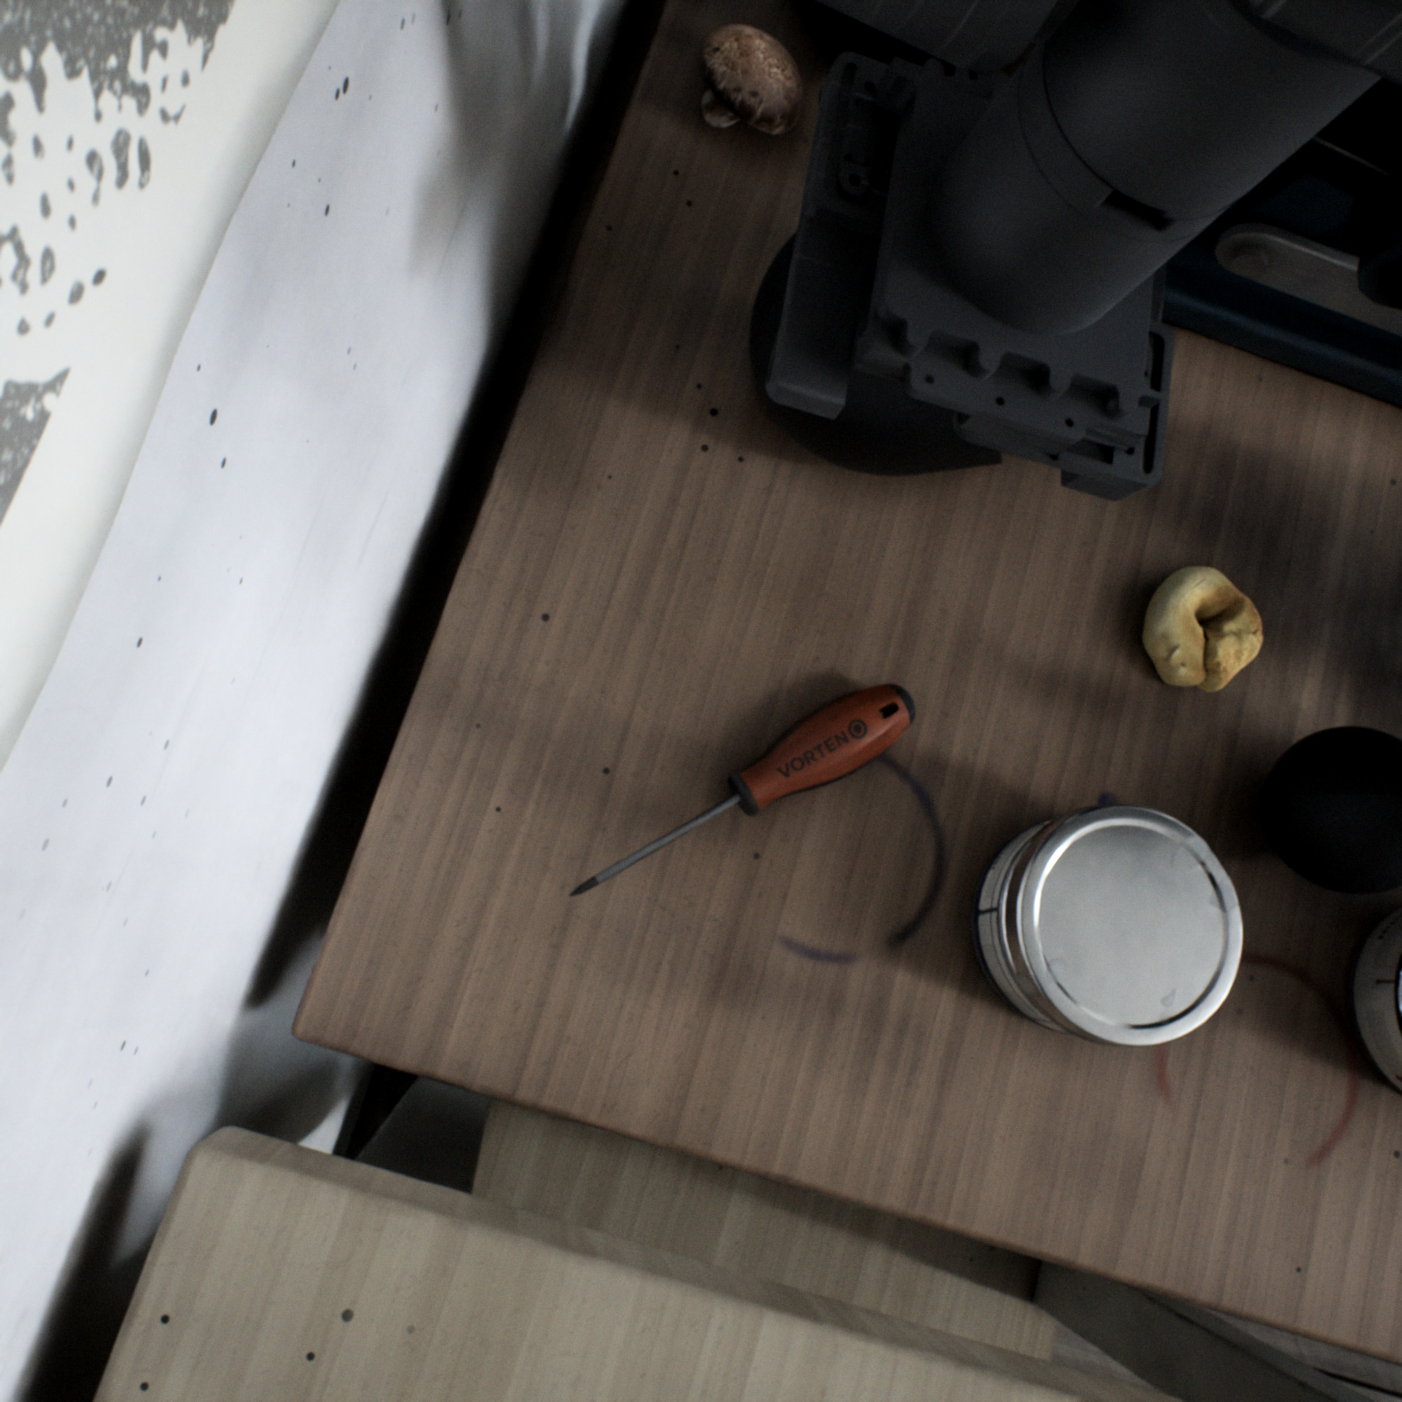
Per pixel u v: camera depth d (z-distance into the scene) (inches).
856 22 20.54
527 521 18.80
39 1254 11.75
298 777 16.15
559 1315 12.99
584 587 18.71
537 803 17.95
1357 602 20.59
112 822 9.97
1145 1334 31.91
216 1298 12.56
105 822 9.81
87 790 9.23
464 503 22.37
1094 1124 18.18
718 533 19.20
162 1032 13.56
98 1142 12.49
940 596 19.53
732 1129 17.42
